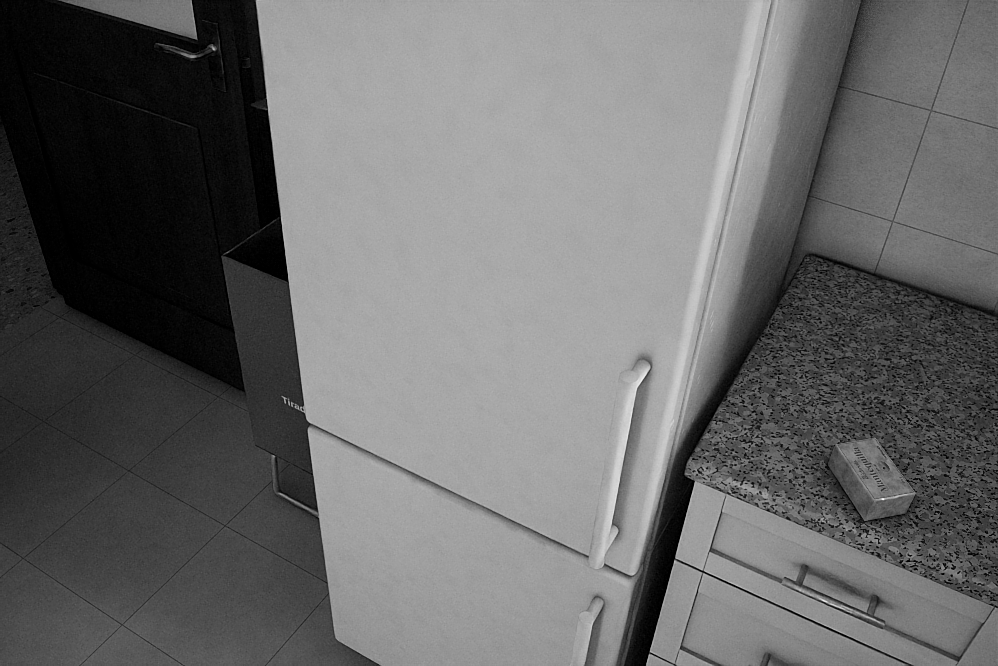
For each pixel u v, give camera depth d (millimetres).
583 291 1073
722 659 1427
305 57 1095
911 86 1381
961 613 1125
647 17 853
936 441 1255
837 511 1150
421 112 1051
